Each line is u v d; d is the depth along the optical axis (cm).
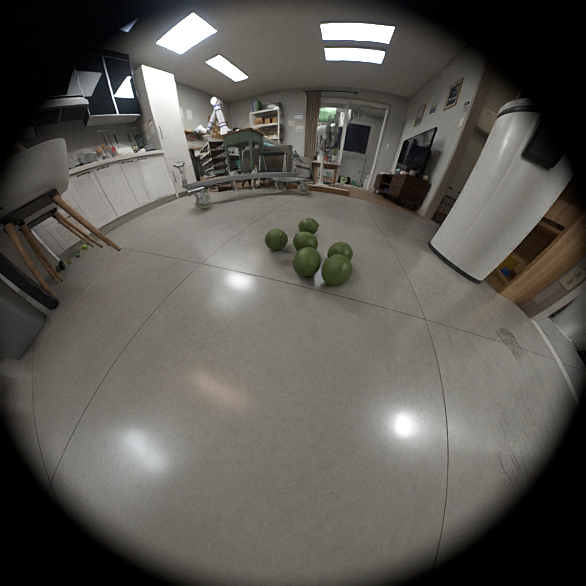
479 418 7.6
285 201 83.4
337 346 19.1
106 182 66.5
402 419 11.4
